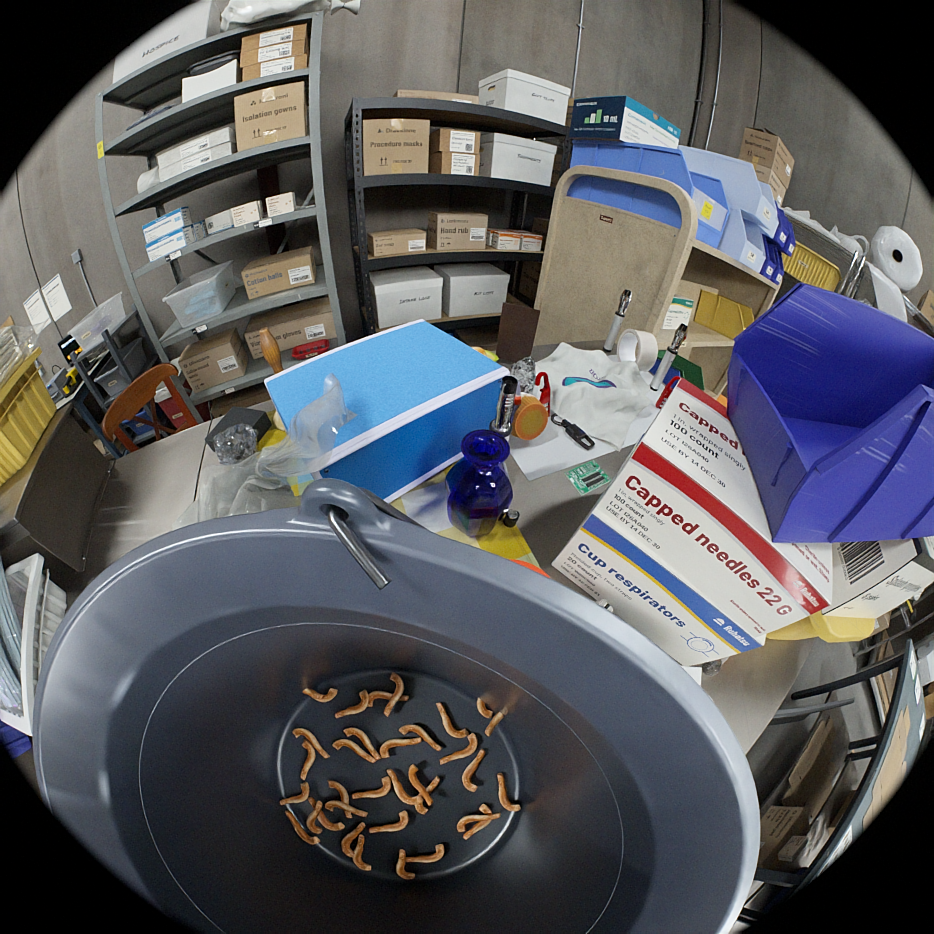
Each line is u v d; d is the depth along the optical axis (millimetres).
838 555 152
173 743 80
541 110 847
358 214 1047
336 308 1193
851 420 139
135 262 899
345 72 667
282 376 328
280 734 184
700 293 1108
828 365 127
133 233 764
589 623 80
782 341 141
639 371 607
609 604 264
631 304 806
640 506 203
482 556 93
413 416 292
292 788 152
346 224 1474
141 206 505
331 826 128
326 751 185
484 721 219
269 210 792
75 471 255
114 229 410
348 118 768
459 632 106
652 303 734
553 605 84
